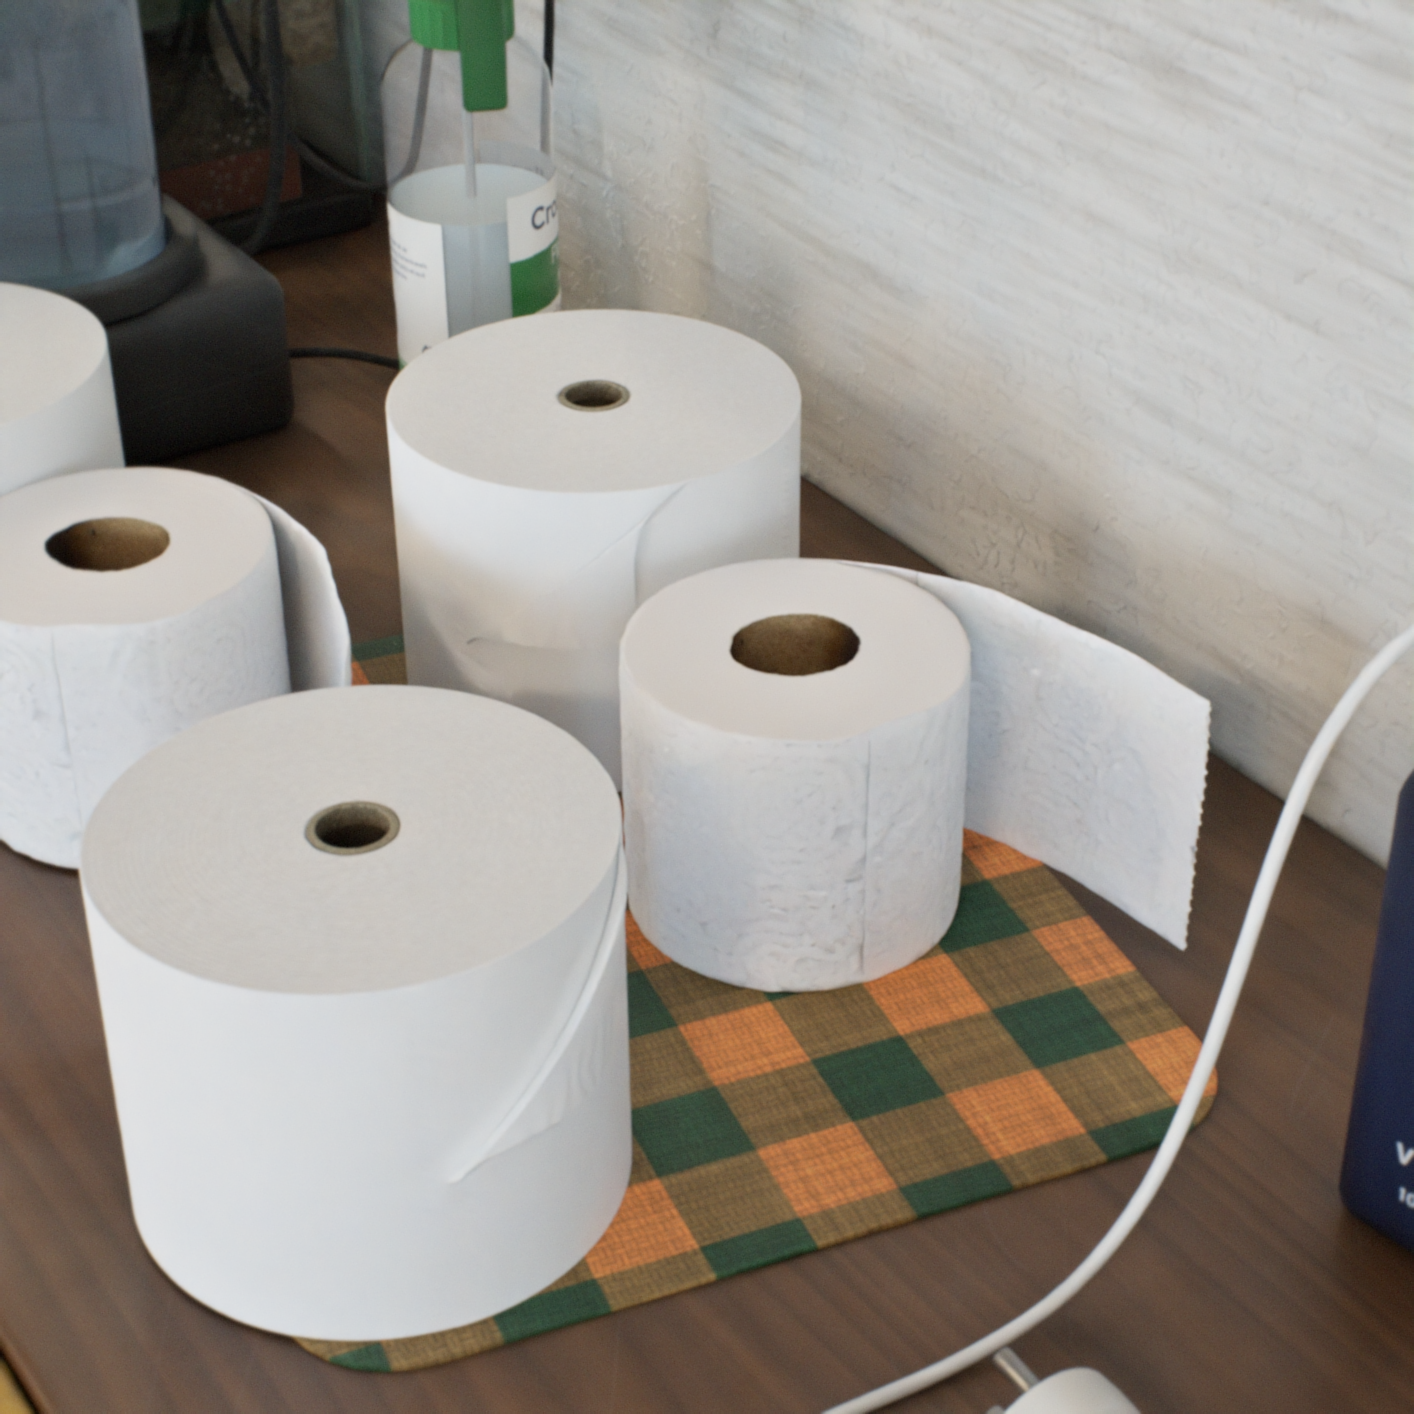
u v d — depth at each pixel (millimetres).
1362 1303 636
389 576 921
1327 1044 715
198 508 790
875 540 942
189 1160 609
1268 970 741
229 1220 612
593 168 1052
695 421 794
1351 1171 650
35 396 808
